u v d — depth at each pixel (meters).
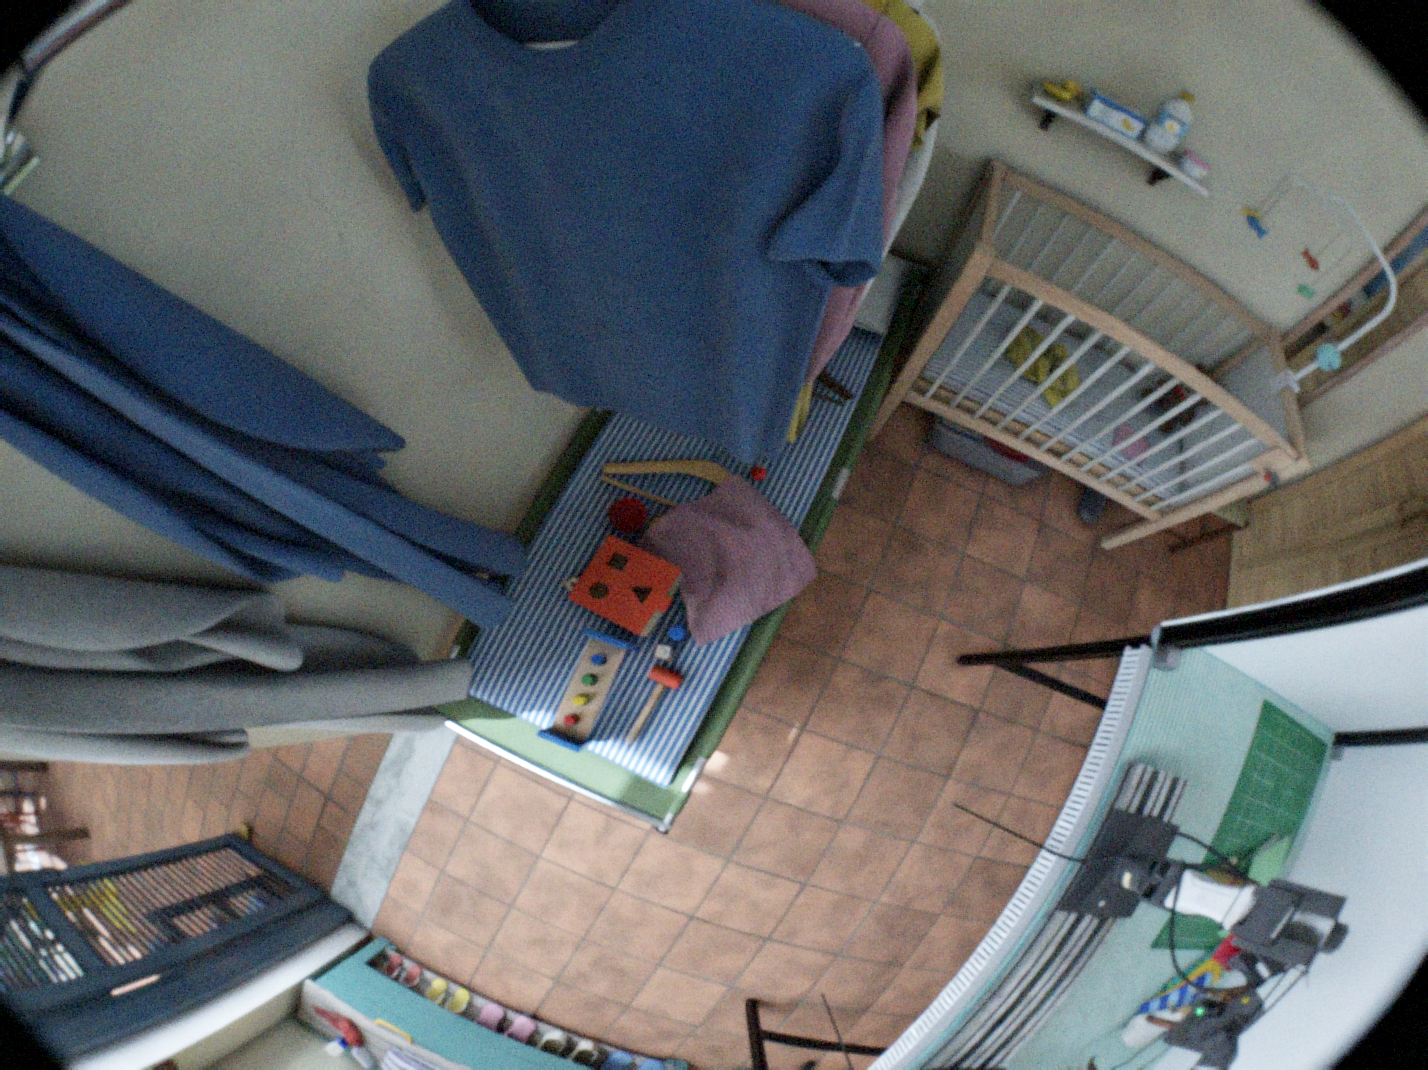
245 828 1.274
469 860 1.317
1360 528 0.799
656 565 1.020
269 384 0.338
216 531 0.359
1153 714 0.629
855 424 1.255
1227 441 1.014
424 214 0.510
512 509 1.186
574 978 1.189
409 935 1.216
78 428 0.190
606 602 1.001
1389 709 0.346
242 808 1.321
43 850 1.009
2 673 0.137
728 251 0.392
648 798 1.017
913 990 1.141
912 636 1.509
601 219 0.393
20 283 0.092
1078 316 0.819
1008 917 0.571
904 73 0.233
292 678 0.511
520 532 1.178
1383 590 0.236
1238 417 0.754
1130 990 0.449
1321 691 0.493
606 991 1.174
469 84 0.255
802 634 1.518
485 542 0.845
